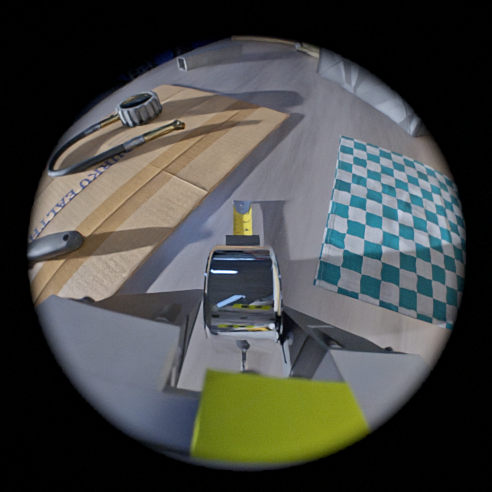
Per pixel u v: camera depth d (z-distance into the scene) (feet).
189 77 1.252
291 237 0.618
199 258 0.581
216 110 0.962
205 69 1.337
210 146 0.810
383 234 0.625
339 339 0.242
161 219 0.630
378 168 0.783
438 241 0.616
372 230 0.631
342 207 0.674
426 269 0.566
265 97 1.071
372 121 0.988
